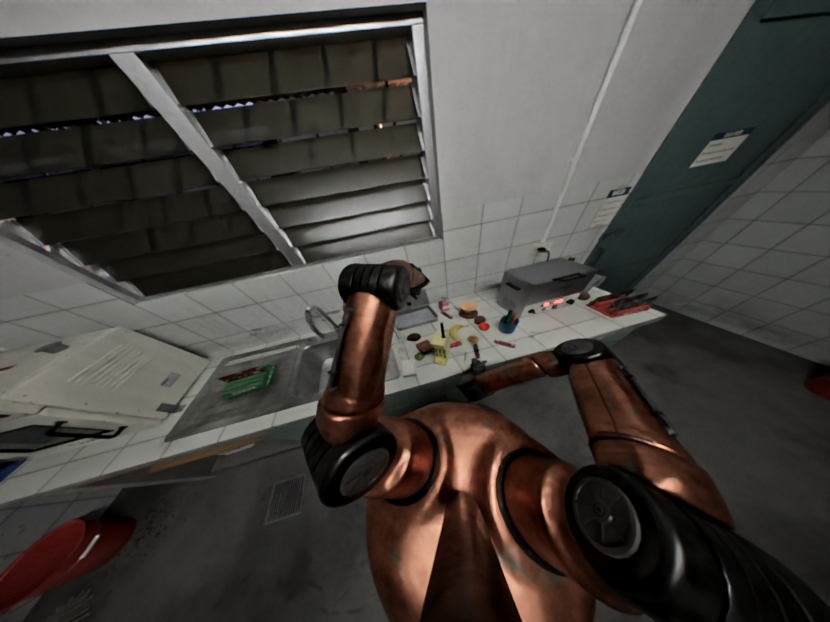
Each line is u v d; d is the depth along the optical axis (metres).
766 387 1.168
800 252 1.149
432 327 1.031
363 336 0.241
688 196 1.096
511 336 0.894
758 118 0.841
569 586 0.229
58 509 1.015
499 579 0.103
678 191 1.035
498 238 0.968
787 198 1.121
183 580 0.876
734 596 0.124
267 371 0.909
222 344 1.052
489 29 0.475
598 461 0.229
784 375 1.207
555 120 0.651
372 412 0.245
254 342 1.102
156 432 0.751
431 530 0.271
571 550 0.193
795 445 0.946
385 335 0.261
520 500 0.252
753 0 0.550
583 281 0.850
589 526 0.180
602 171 0.835
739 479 0.882
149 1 0.356
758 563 0.139
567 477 0.241
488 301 1.155
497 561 0.127
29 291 0.651
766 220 1.205
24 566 0.864
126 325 0.829
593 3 0.484
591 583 0.182
